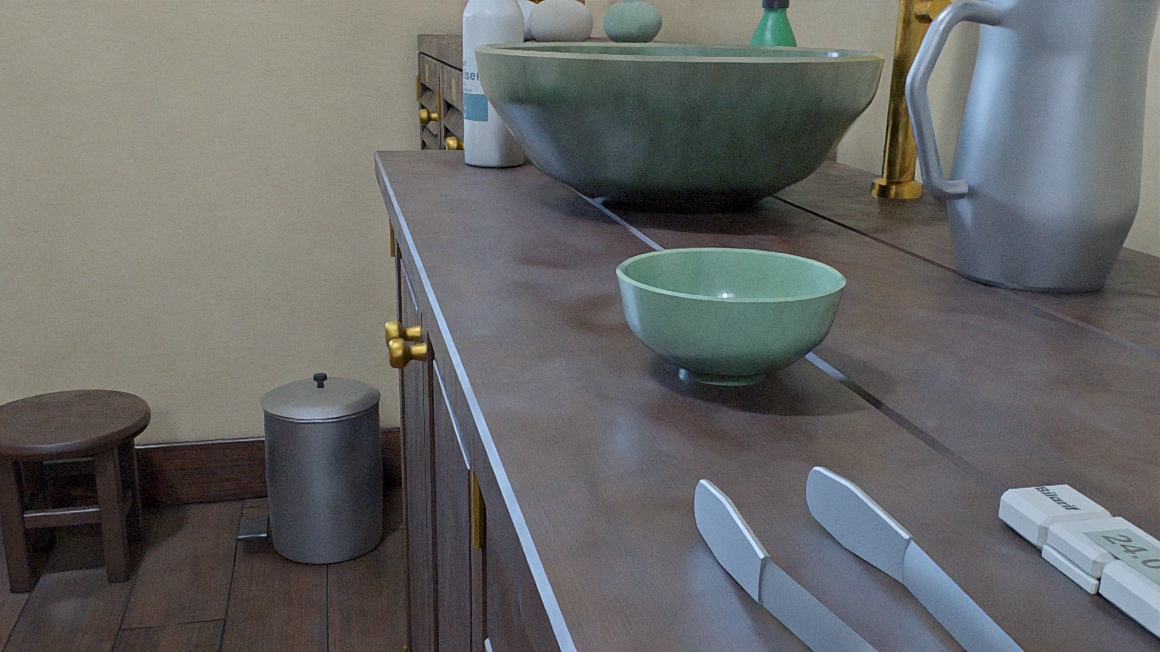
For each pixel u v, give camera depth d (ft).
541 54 2.835
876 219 3.123
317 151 7.238
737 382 1.704
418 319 3.389
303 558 6.864
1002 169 2.269
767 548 1.187
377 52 7.144
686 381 1.721
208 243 7.252
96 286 7.174
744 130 2.811
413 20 7.137
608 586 1.103
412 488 4.192
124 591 6.540
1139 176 2.287
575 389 1.675
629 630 1.025
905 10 3.367
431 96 6.640
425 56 6.654
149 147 7.002
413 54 7.197
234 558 6.957
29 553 6.509
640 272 1.818
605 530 1.221
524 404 1.607
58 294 7.136
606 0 7.377
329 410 6.623
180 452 7.565
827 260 2.590
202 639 6.060
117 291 7.212
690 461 1.414
